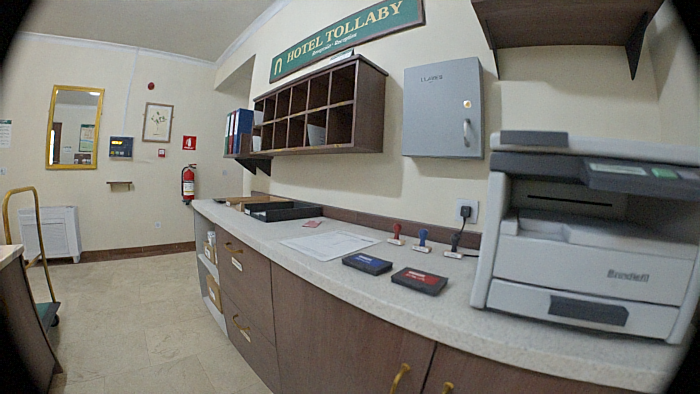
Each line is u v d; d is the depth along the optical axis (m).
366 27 1.041
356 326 0.473
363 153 1.105
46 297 0.820
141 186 2.268
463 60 0.691
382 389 0.424
